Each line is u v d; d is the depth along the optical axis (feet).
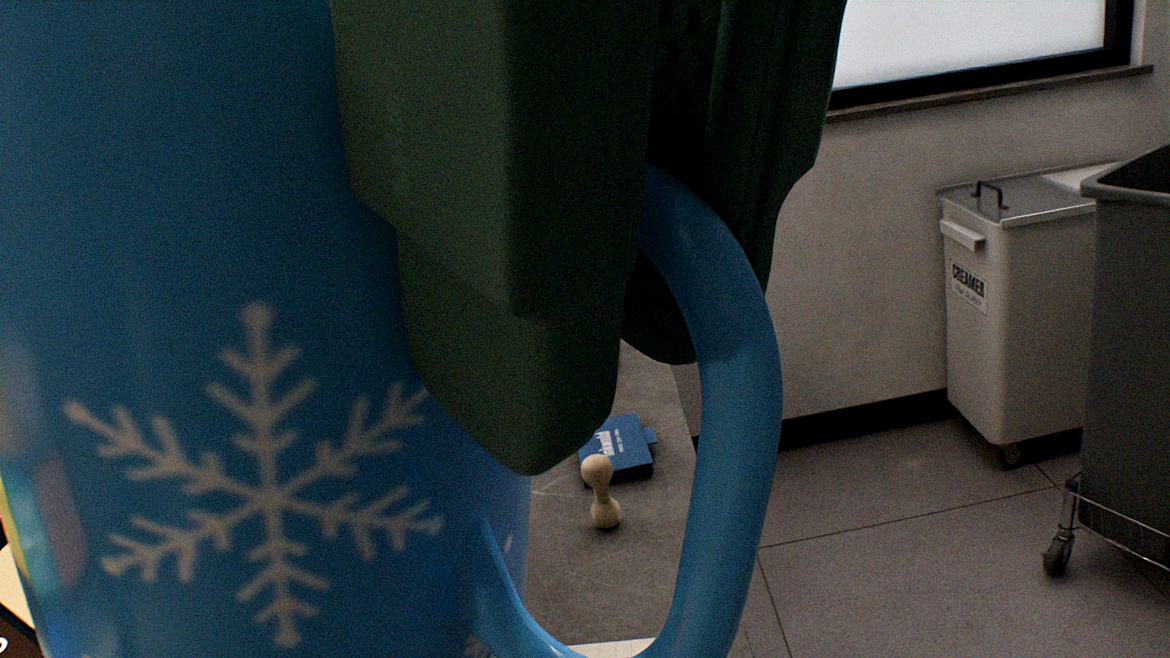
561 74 0.175
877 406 7.124
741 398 0.266
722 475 0.279
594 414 0.262
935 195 6.262
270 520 0.304
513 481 0.412
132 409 0.275
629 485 2.132
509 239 0.194
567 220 0.201
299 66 0.247
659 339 0.336
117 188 0.243
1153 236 3.885
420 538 0.350
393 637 0.359
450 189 0.205
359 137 0.235
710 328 0.264
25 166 0.241
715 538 0.288
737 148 0.252
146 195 0.246
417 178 0.217
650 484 2.117
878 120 6.106
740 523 0.283
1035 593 5.001
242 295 0.267
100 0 0.221
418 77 0.198
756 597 5.579
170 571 0.304
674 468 2.166
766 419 0.268
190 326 0.266
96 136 0.236
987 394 6.033
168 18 0.227
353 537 0.325
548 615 1.714
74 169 0.240
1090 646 4.510
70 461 0.287
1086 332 5.695
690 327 0.273
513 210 0.188
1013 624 4.808
